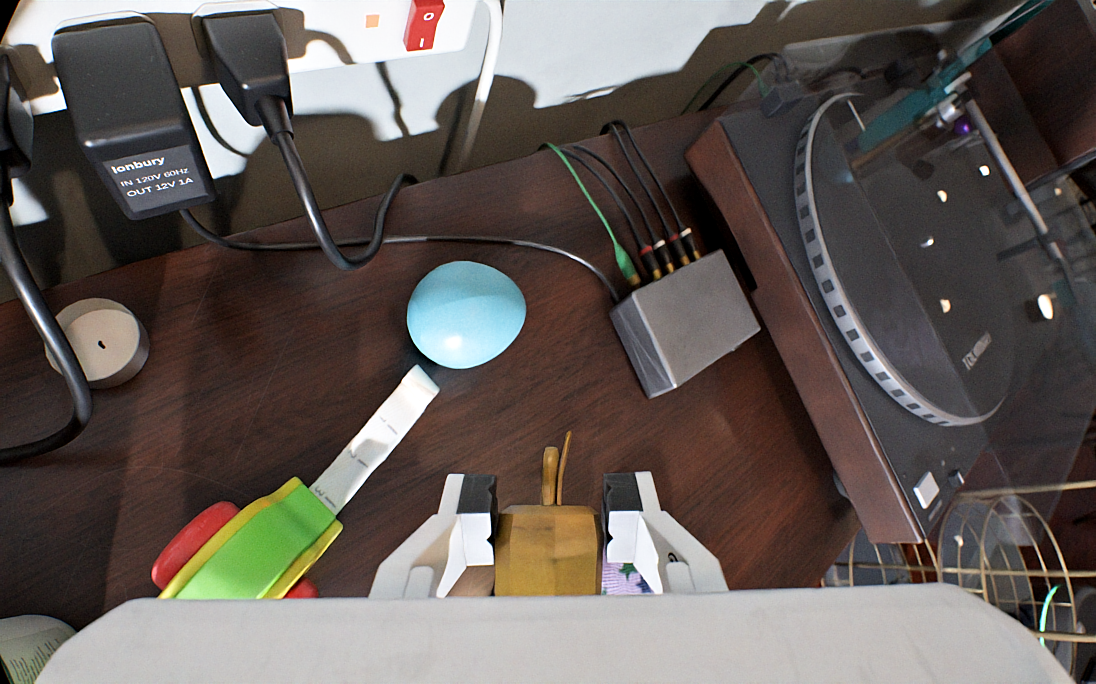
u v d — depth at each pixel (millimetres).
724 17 455
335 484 275
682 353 360
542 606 100
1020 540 1924
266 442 270
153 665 88
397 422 300
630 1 364
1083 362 2173
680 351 360
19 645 170
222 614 97
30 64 160
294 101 284
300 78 272
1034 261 1595
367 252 267
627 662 90
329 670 88
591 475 348
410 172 414
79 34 157
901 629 95
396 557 119
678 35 442
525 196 388
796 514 419
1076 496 2228
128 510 237
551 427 345
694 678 87
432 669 88
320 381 290
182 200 194
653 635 94
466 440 317
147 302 263
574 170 416
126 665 87
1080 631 1480
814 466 443
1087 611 1542
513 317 302
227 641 92
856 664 89
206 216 328
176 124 164
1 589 208
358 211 327
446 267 290
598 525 142
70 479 231
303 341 292
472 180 371
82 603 221
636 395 382
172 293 269
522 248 374
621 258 382
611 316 385
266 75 183
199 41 187
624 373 383
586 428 356
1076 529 2150
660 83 508
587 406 361
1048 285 1585
